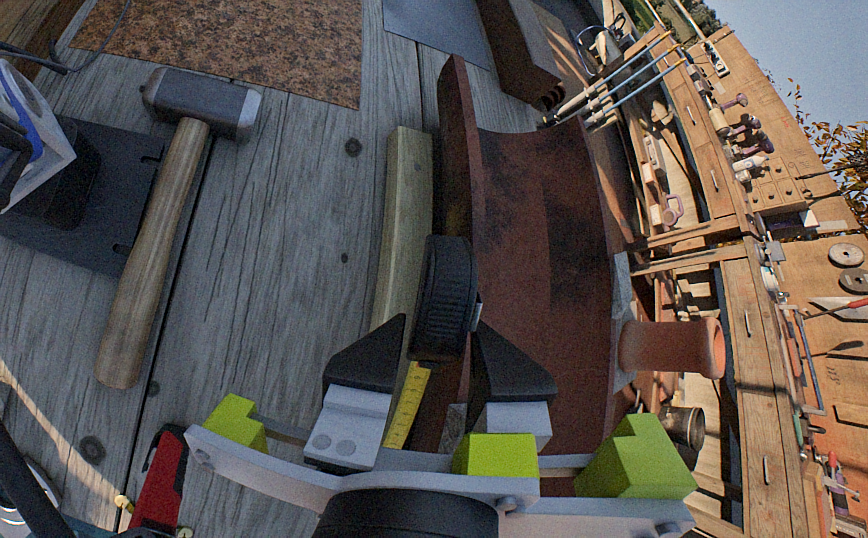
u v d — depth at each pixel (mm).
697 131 736
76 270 237
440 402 138
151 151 274
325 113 316
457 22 404
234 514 164
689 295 762
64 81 305
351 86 331
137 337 201
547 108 1456
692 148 769
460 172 202
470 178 187
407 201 259
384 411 77
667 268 813
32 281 228
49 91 299
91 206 251
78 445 177
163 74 268
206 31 343
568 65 1753
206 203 271
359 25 371
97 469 170
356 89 330
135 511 86
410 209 256
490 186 286
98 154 261
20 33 357
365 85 335
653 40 1055
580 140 231
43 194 195
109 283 237
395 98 333
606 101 988
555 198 245
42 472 155
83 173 236
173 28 341
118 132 278
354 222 275
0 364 194
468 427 74
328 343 233
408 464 60
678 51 856
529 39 317
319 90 325
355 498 51
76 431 183
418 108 331
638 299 1047
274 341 231
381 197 287
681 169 1053
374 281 256
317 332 236
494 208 275
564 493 96
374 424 76
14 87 135
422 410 158
